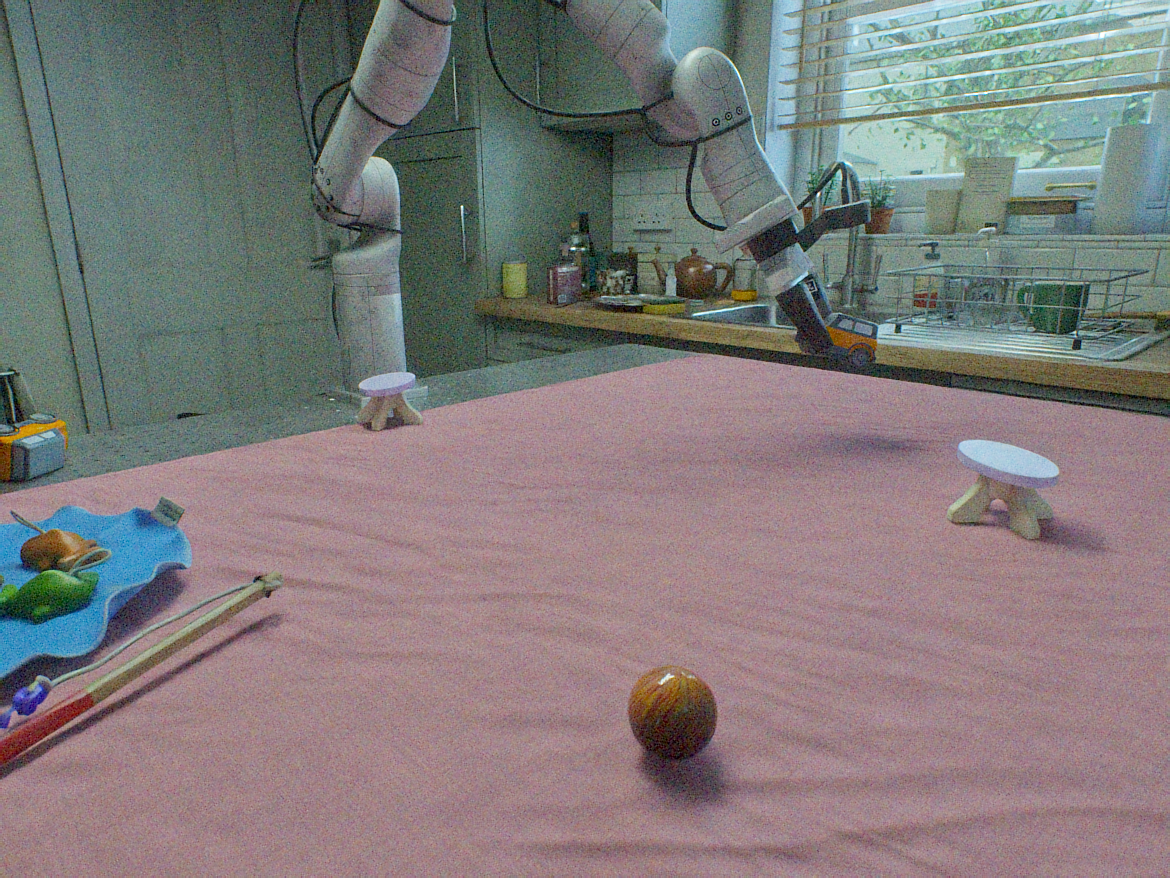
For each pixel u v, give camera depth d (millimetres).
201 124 2376
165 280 2384
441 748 394
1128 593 546
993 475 638
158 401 2439
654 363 1420
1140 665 461
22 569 576
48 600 509
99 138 2203
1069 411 1039
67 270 2193
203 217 2437
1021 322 1589
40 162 2108
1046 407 1061
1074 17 1713
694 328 1783
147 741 403
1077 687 440
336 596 553
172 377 2451
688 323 1793
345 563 606
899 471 806
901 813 349
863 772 374
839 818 346
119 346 2330
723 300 2171
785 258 828
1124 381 1214
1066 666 460
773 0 2149
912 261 2007
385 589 563
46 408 2229
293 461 864
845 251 2129
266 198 2551
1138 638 489
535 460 857
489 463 849
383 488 774
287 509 721
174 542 600
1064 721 411
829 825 342
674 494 747
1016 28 1801
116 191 2264
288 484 789
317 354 2771
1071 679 447
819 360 1618
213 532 670
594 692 438
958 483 769
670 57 880
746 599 542
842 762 381
